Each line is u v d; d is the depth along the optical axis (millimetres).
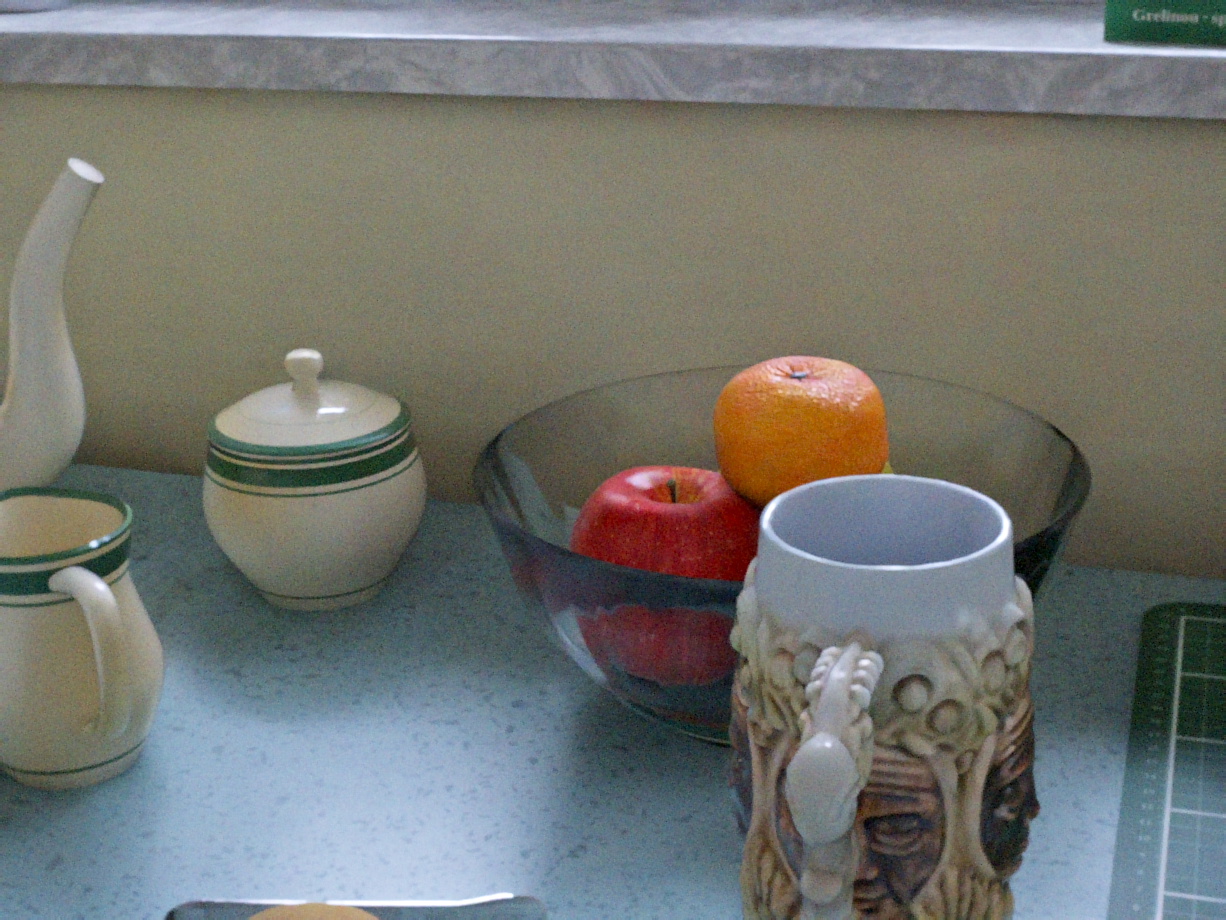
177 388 970
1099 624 763
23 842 634
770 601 496
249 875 612
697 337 869
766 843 519
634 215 859
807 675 482
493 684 731
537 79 836
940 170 807
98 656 604
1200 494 819
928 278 825
